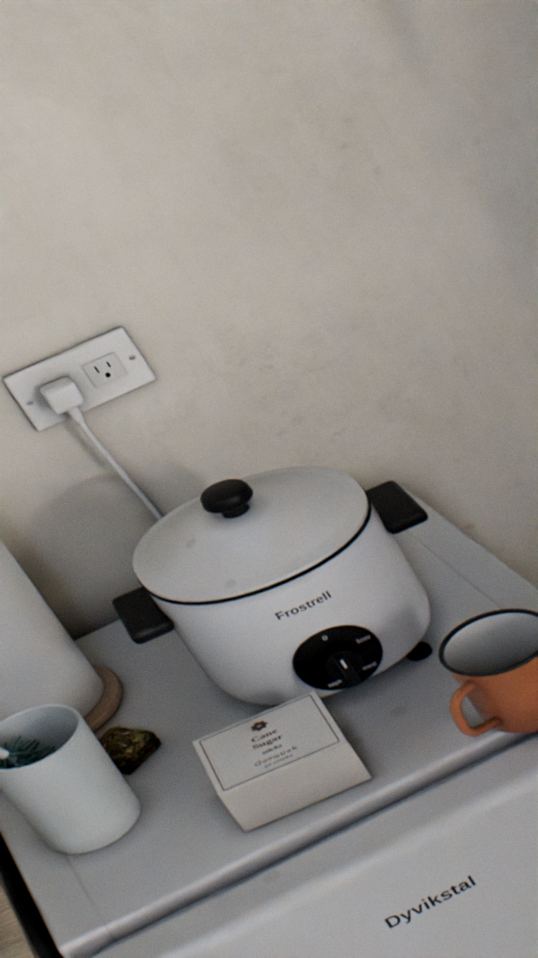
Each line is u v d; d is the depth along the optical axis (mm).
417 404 1961
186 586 1618
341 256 1906
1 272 1809
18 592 1697
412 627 1650
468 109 1917
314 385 1924
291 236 1887
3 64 1773
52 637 1715
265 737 1546
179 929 1430
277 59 1849
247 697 1648
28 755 1552
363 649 1619
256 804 1503
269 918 1420
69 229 1820
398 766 1525
